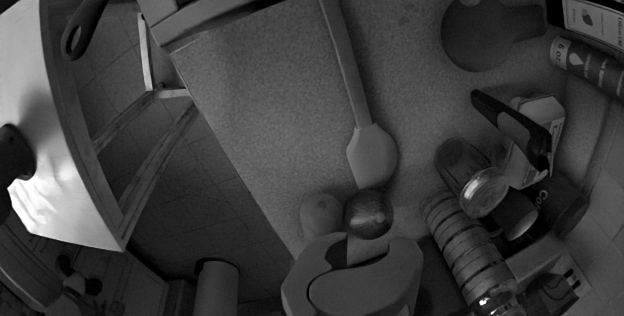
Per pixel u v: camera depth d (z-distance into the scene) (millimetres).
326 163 324
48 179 240
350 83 256
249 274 2036
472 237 291
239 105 265
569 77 277
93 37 823
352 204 316
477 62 246
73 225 298
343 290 118
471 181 258
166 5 196
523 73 276
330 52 245
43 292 680
